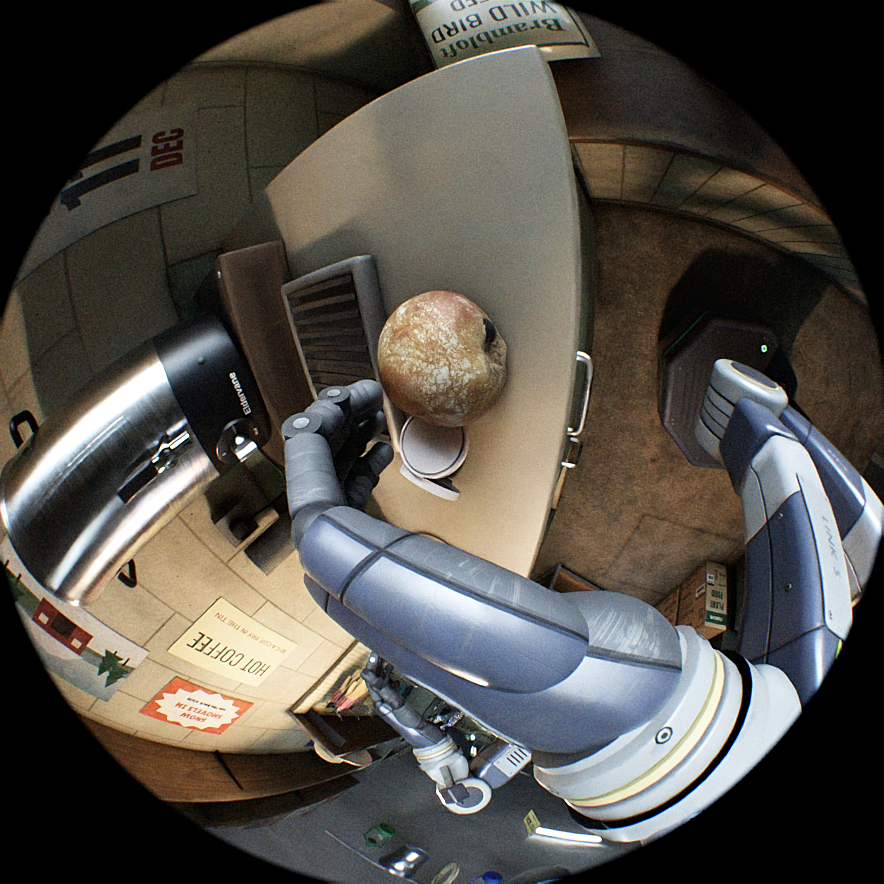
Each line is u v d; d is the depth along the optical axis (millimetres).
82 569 88
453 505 332
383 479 399
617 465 1077
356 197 163
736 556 795
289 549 532
